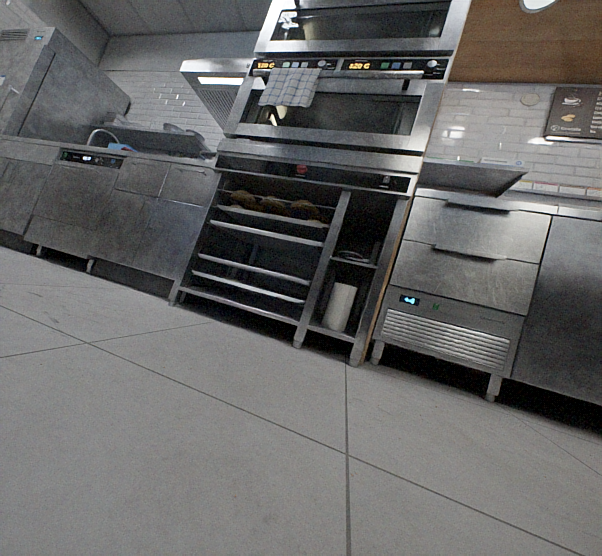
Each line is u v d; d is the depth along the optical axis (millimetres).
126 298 1058
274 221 1161
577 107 1556
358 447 409
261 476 297
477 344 891
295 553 221
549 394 1372
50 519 199
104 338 581
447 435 542
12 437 263
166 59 2526
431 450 460
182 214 1284
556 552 299
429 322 939
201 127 2270
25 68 1840
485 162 1409
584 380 801
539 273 878
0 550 173
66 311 699
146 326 751
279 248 1406
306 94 990
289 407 483
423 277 964
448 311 935
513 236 915
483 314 907
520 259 898
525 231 909
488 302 899
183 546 204
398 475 365
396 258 1005
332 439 413
